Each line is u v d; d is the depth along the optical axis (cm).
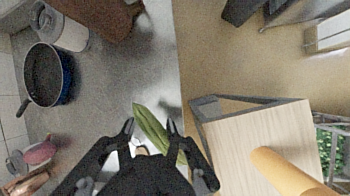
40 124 32.0
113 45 22.4
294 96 95.8
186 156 10.8
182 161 15.6
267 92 101.3
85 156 7.3
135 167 7.3
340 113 87.7
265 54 98.4
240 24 95.2
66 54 26.1
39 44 25.1
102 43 23.0
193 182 7.7
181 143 11.1
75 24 19.7
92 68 24.4
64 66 23.9
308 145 26.6
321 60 87.7
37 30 17.5
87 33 22.6
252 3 71.9
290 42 92.2
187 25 113.0
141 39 20.7
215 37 107.7
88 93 25.4
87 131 26.9
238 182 32.2
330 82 87.5
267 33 96.1
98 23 15.1
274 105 28.8
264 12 85.4
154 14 19.6
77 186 5.5
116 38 20.2
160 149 13.7
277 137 28.3
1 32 31.0
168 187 5.8
